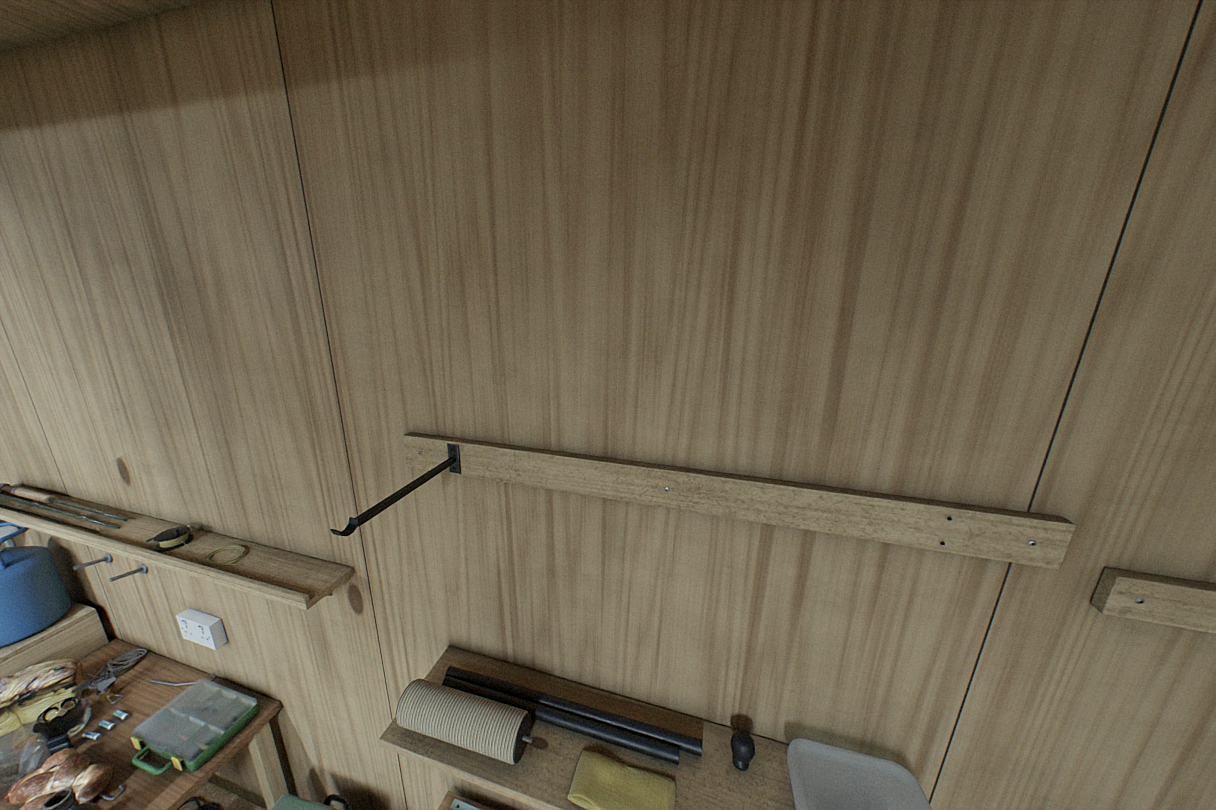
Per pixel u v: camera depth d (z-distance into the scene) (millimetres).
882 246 526
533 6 569
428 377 784
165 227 879
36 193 970
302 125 721
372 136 688
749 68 518
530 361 713
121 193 890
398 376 804
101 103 840
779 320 583
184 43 746
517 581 854
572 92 583
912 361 550
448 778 1109
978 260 502
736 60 520
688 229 587
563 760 732
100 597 1426
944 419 557
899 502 580
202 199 830
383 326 783
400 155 683
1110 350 489
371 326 791
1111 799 624
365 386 835
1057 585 570
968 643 625
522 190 640
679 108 551
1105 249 467
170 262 902
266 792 1284
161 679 1317
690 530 709
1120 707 587
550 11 565
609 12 546
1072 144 453
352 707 1153
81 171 908
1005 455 547
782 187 541
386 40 640
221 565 989
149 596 1323
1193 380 475
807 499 616
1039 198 472
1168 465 501
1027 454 540
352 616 1045
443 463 757
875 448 591
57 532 1117
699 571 725
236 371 932
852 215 527
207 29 725
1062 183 463
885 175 507
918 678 661
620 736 751
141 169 856
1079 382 505
